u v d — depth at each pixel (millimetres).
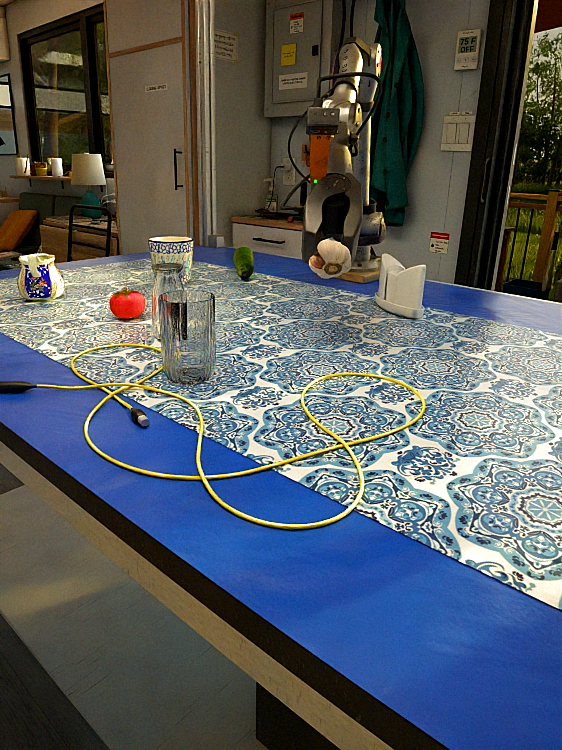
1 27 3639
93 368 663
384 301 960
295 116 2152
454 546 365
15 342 752
